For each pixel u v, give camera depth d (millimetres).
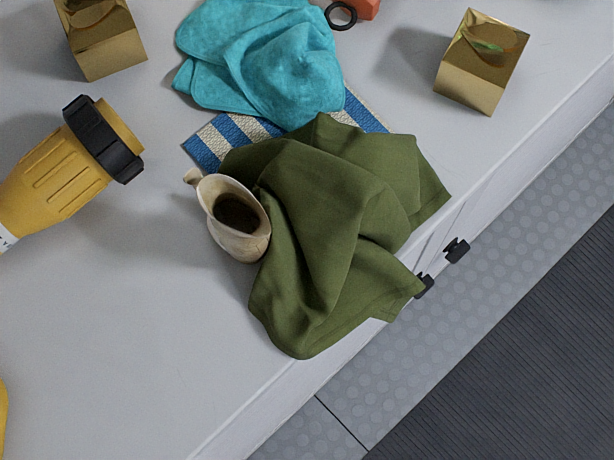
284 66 789
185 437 748
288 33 789
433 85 840
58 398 757
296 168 732
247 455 1467
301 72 788
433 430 1582
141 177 815
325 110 802
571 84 841
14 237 762
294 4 848
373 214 729
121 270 790
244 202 724
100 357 767
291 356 765
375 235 745
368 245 757
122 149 745
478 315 1646
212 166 813
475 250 1682
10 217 749
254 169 786
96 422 751
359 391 1607
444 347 1629
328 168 719
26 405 755
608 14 863
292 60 782
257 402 974
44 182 742
